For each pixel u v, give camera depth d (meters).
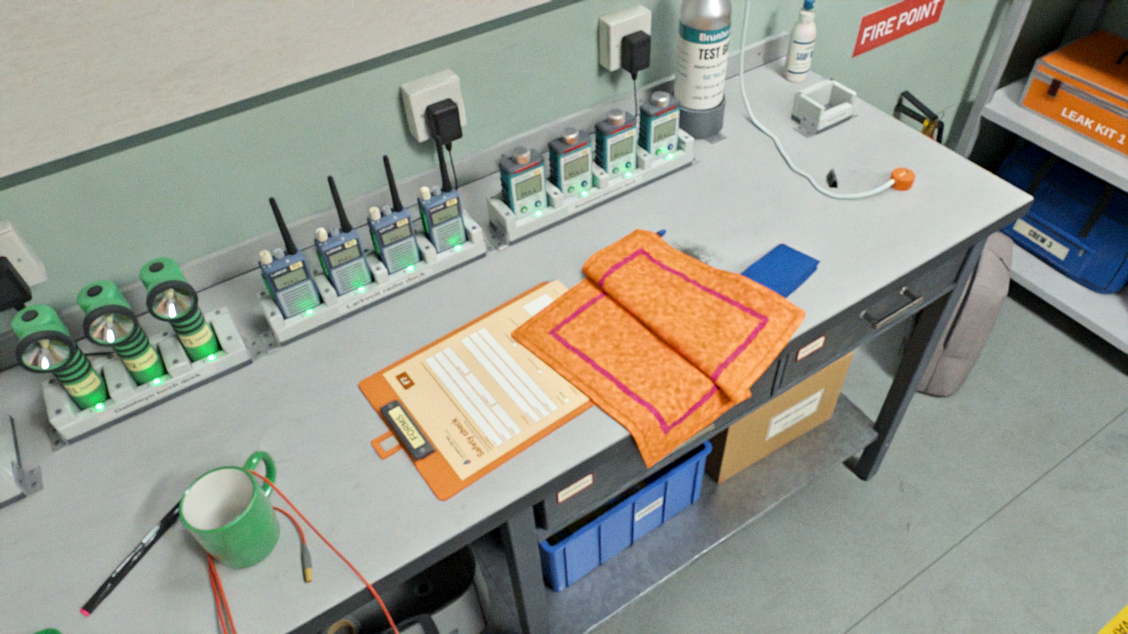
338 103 1.143
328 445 0.983
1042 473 1.928
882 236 1.222
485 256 1.216
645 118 1.270
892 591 1.735
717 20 1.264
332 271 1.089
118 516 0.923
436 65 1.195
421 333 1.111
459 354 1.076
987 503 1.877
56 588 0.863
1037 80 2.033
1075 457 1.957
